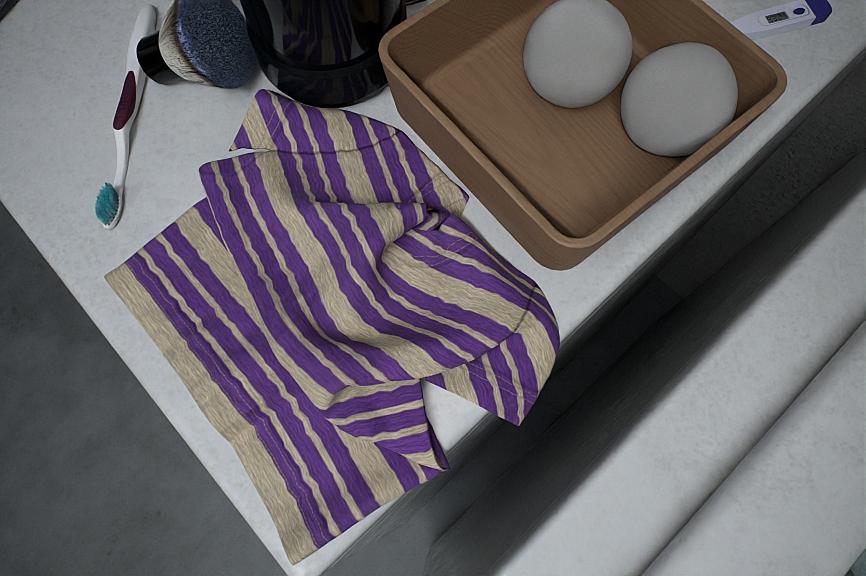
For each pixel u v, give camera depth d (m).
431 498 1.206
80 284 0.386
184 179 0.412
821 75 0.436
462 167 0.378
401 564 1.166
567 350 0.587
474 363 0.364
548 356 0.365
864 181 0.423
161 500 1.209
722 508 0.315
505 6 0.427
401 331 0.357
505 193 0.342
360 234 0.363
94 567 1.169
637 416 0.380
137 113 0.430
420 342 0.344
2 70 0.444
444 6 0.387
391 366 0.334
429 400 0.359
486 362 0.364
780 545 0.308
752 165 0.535
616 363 1.153
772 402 0.357
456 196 0.401
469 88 0.427
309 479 0.342
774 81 0.366
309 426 0.353
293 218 0.383
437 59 0.421
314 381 0.334
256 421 0.352
